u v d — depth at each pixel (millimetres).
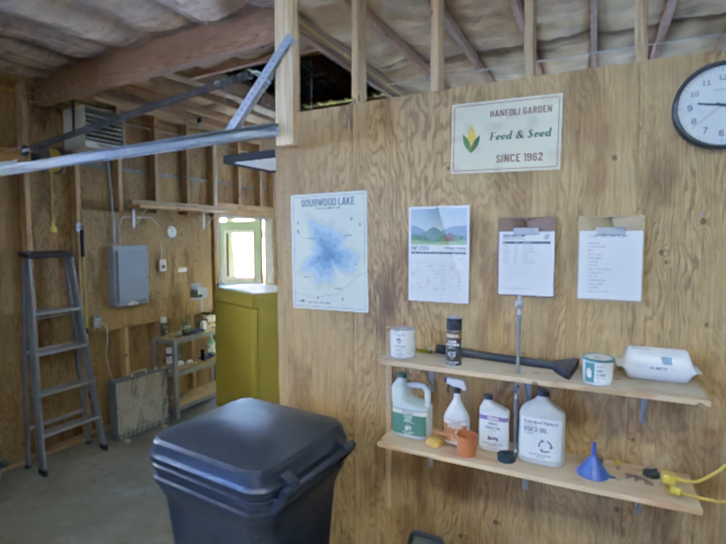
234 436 1780
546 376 1692
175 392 4444
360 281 2257
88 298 3952
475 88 1940
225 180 5536
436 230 2046
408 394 2046
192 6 2357
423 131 2060
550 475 1680
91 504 3005
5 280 3455
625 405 1753
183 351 5035
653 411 1709
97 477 3354
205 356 4926
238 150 5594
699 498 1497
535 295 1862
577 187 1784
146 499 3075
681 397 1449
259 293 4016
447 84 4000
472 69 3602
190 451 1730
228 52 2590
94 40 2905
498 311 1957
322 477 1844
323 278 2356
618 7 2603
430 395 2004
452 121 1994
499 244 1915
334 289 2329
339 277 2311
